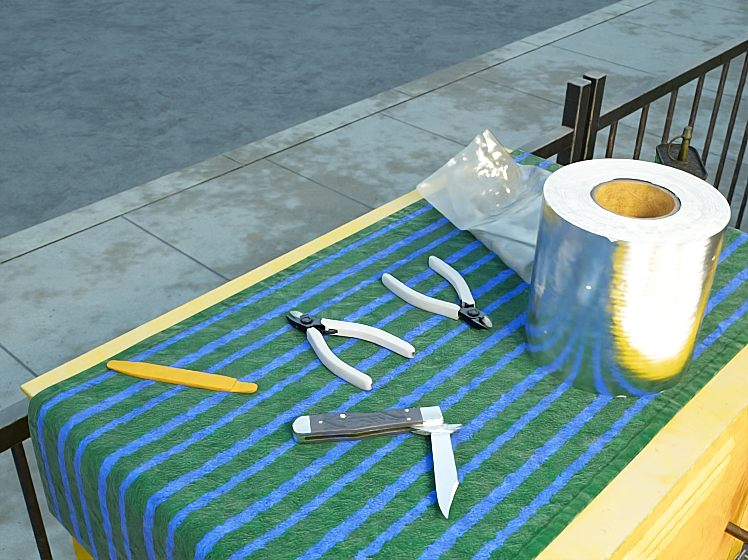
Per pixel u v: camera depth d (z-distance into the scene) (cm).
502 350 76.5
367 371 73.8
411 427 67.0
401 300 82.4
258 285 84.2
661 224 66.4
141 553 64.8
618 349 69.2
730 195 213.0
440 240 91.6
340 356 75.4
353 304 81.8
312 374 73.4
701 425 69.7
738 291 84.9
